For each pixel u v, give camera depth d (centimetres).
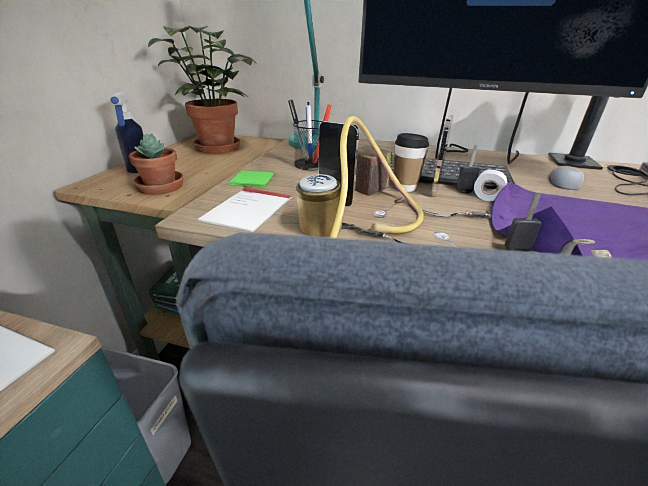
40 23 71.7
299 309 10.9
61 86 77.8
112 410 55.6
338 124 56.2
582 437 8.5
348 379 9.1
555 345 10.2
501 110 98.5
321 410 9.1
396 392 8.8
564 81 64.9
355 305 10.7
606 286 9.9
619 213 62.4
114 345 105.2
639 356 9.9
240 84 116.1
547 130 97.7
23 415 41.8
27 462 43.2
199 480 89.4
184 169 90.0
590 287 9.9
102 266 96.3
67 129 80.7
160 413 78.9
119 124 78.8
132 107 97.4
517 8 61.5
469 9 63.5
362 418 9.2
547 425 8.5
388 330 10.6
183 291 11.5
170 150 78.3
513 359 10.4
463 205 64.5
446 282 10.1
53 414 45.6
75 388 48.2
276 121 119.0
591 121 82.1
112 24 87.4
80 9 79.1
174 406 84.2
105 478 56.9
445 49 67.6
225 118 99.0
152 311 107.8
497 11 62.5
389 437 9.6
